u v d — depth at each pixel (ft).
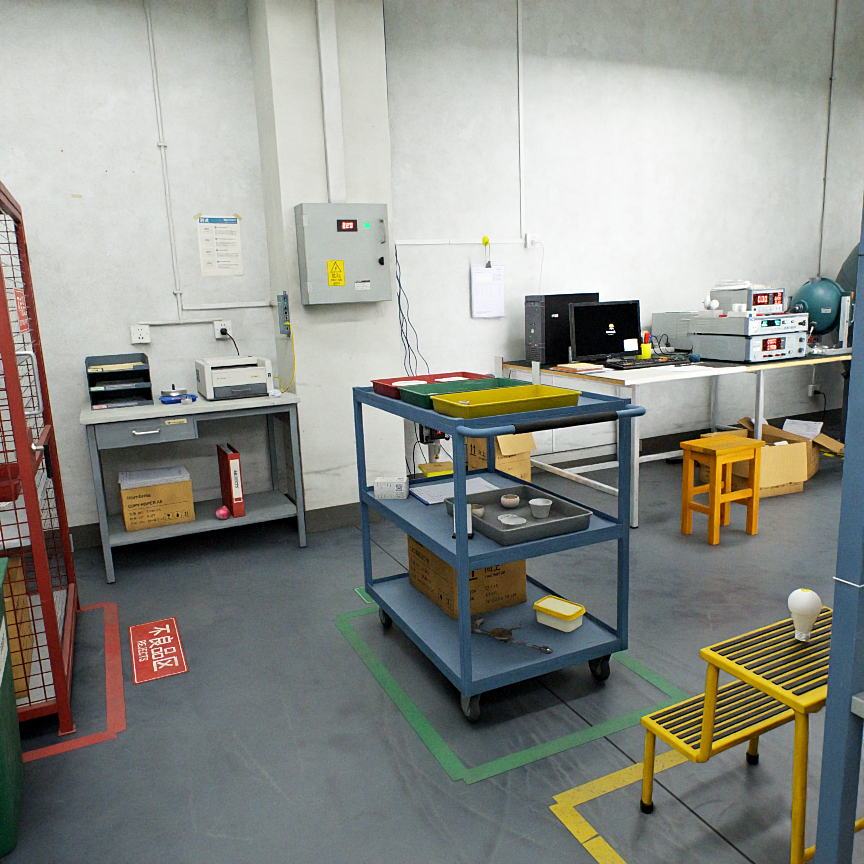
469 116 13.414
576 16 14.008
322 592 9.613
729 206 16.412
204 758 6.227
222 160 11.740
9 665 5.819
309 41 10.824
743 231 16.712
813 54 16.734
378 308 11.966
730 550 10.478
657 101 15.122
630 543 10.934
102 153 11.007
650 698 6.837
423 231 13.400
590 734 6.324
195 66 11.350
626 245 15.386
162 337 11.793
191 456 12.295
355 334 11.871
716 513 10.637
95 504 11.776
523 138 13.904
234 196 11.907
